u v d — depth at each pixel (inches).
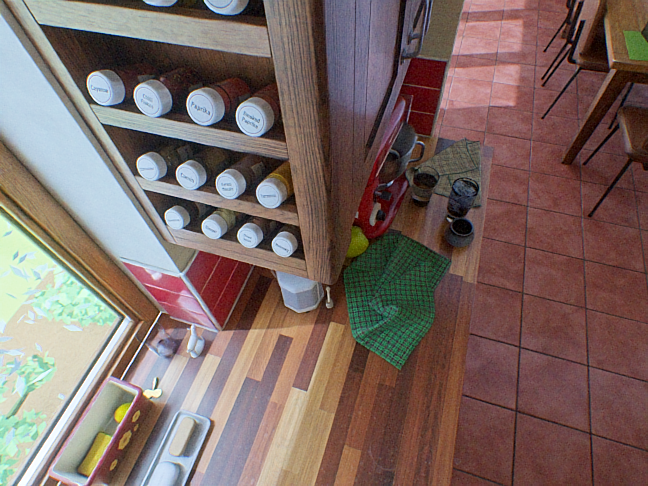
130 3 14.74
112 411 38.86
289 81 14.96
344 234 26.23
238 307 45.48
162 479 34.87
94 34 19.19
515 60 131.53
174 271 33.88
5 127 23.31
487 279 86.37
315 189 19.68
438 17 46.48
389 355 41.58
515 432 69.43
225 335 43.64
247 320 44.54
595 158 105.28
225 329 44.04
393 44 29.47
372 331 42.20
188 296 37.44
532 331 79.44
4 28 16.79
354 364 41.30
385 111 31.19
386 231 50.65
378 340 42.53
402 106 44.95
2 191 25.96
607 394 72.27
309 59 13.95
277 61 14.42
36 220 28.36
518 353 77.16
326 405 39.14
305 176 19.12
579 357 76.20
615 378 73.78
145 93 17.82
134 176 24.10
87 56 19.11
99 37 19.50
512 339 78.68
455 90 123.85
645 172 101.82
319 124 16.24
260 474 36.03
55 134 22.25
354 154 23.09
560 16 145.89
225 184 21.67
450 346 41.96
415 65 51.79
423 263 46.97
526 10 149.25
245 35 13.97
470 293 45.32
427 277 46.44
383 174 47.91
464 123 115.07
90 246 33.28
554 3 151.31
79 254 32.36
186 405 39.66
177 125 19.00
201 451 37.28
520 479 65.43
